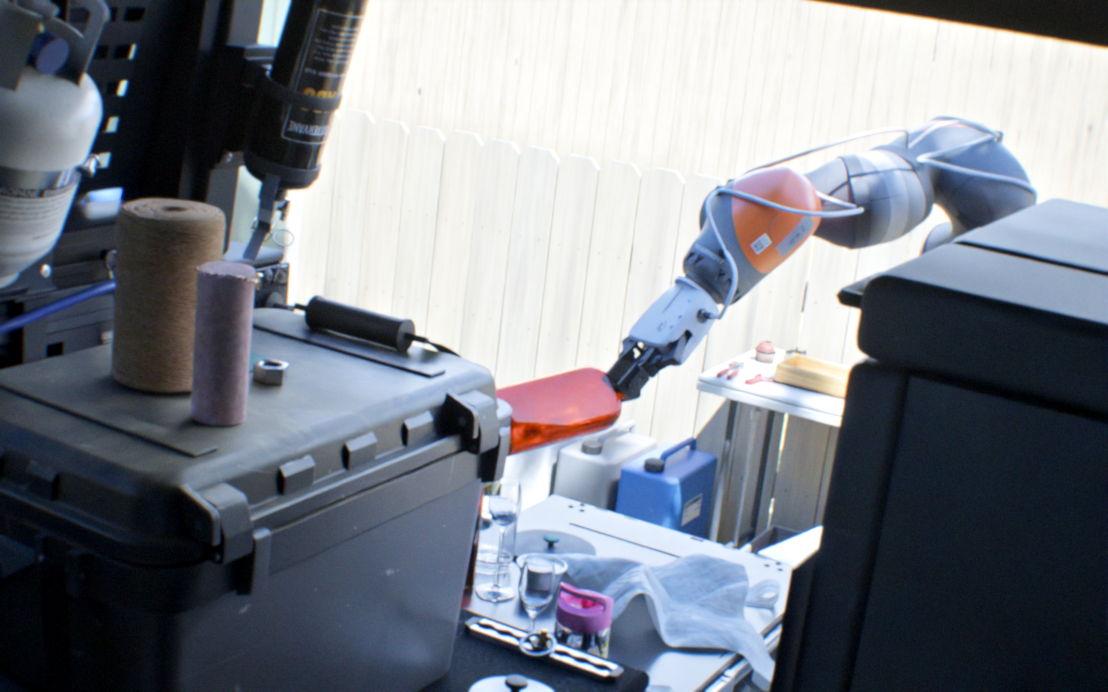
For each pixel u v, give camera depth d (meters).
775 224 2.086
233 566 1.228
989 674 1.001
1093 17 0.811
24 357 1.803
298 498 1.292
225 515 1.193
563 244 5.018
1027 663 0.987
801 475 4.748
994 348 0.966
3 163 1.469
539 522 2.563
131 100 1.968
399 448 1.442
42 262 1.791
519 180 5.059
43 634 1.216
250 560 1.230
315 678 1.421
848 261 4.562
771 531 4.683
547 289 5.074
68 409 1.298
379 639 1.509
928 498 1.004
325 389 1.453
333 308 1.635
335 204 5.434
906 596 1.022
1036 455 0.963
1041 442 0.960
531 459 4.704
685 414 4.907
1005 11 0.835
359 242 5.410
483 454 1.558
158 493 1.176
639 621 2.229
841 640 1.050
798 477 4.754
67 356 1.453
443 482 1.499
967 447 0.985
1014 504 0.975
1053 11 0.822
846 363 4.615
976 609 0.999
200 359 1.305
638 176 4.848
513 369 5.189
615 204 4.903
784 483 4.780
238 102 1.999
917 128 2.309
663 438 4.959
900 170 2.186
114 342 1.387
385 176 5.311
